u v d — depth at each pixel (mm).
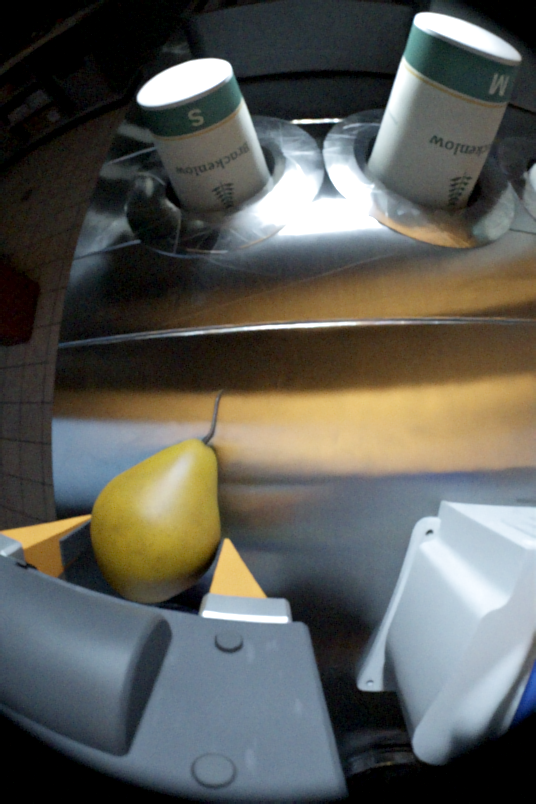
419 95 99
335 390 154
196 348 168
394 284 157
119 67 1277
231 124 129
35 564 76
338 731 114
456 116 96
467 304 150
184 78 107
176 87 105
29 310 1268
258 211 174
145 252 184
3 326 1093
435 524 130
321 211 171
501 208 152
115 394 171
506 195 153
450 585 88
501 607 60
